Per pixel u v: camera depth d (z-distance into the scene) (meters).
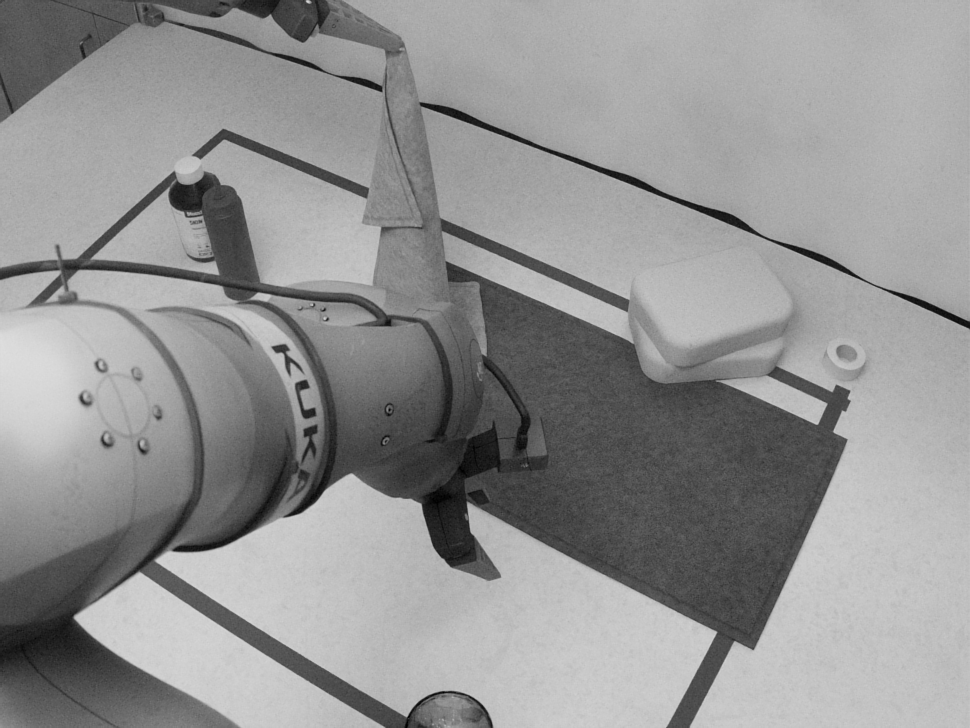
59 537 0.319
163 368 0.373
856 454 1.192
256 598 1.076
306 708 0.996
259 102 1.639
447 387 0.664
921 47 1.091
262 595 1.078
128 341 0.364
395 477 0.775
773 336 1.238
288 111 1.621
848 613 1.058
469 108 1.596
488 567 0.915
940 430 1.212
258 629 1.052
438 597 1.079
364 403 0.601
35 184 1.523
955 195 1.205
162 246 1.423
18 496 0.310
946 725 0.966
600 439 1.205
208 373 0.417
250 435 0.459
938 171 1.191
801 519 1.131
